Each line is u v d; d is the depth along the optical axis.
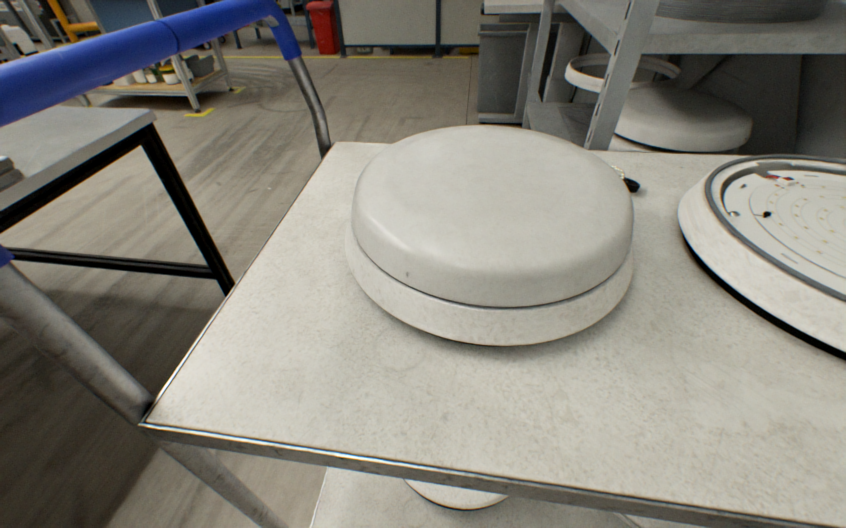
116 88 3.037
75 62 0.266
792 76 0.829
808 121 0.797
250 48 4.780
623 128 0.813
